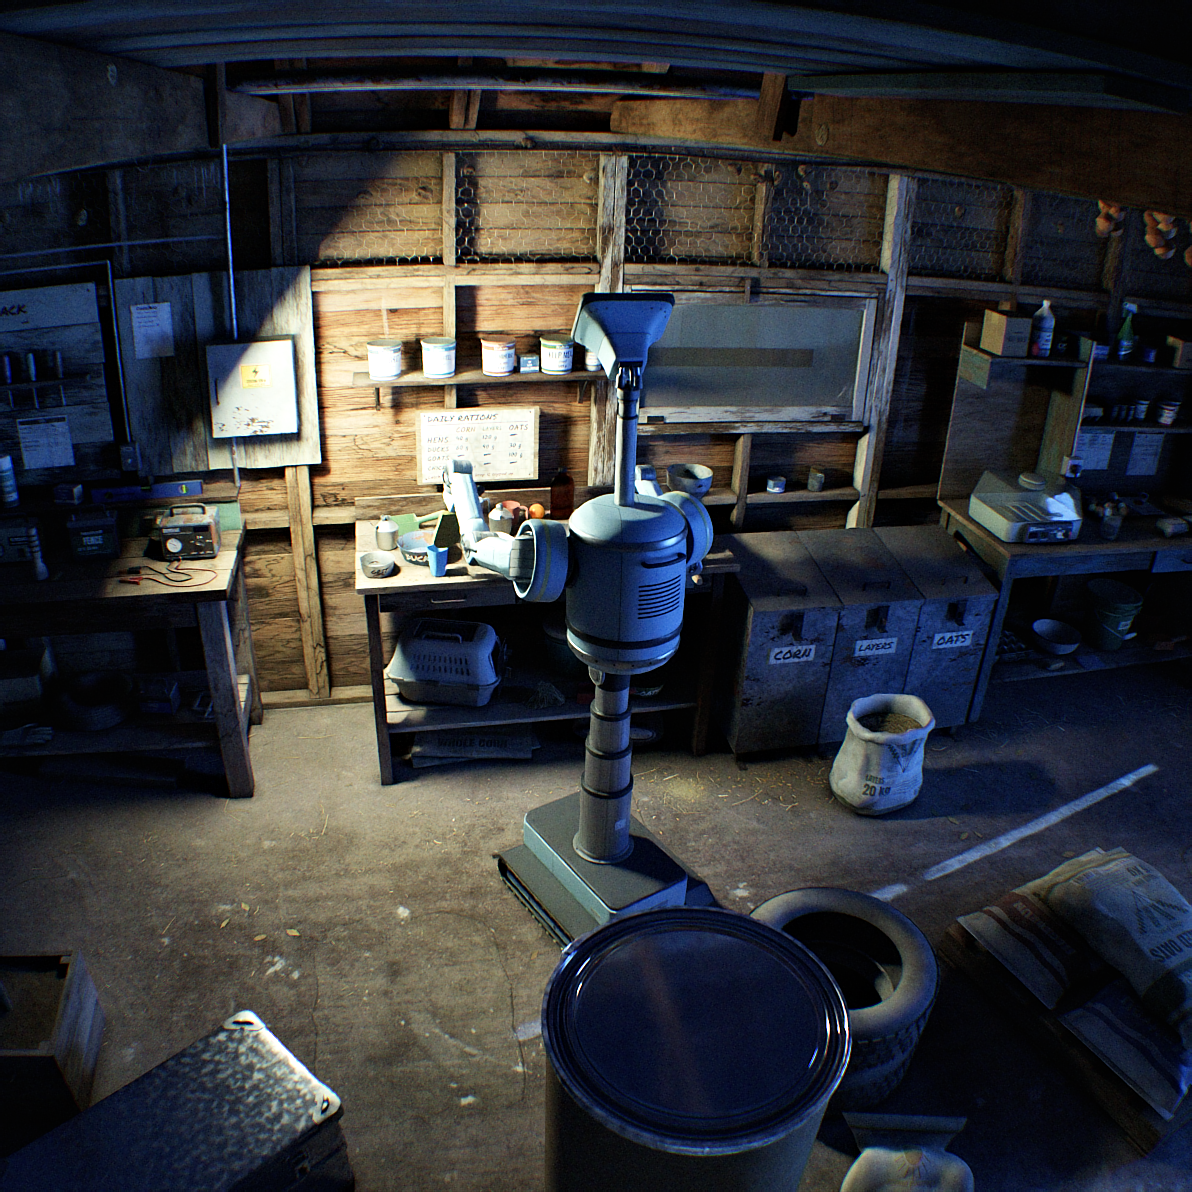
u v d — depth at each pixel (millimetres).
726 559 3590
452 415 3706
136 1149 1898
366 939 2999
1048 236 3938
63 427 3381
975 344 3997
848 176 3662
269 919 3045
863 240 3801
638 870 3002
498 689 3758
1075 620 4667
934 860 3396
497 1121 2424
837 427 4054
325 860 3319
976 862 3381
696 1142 1470
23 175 683
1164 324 4260
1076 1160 2254
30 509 3381
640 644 2553
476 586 3378
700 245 3688
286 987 2795
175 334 3331
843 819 3608
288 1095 2083
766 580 3731
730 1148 1456
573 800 3304
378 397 3536
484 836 3479
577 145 3338
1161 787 3762
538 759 3906
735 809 3656
